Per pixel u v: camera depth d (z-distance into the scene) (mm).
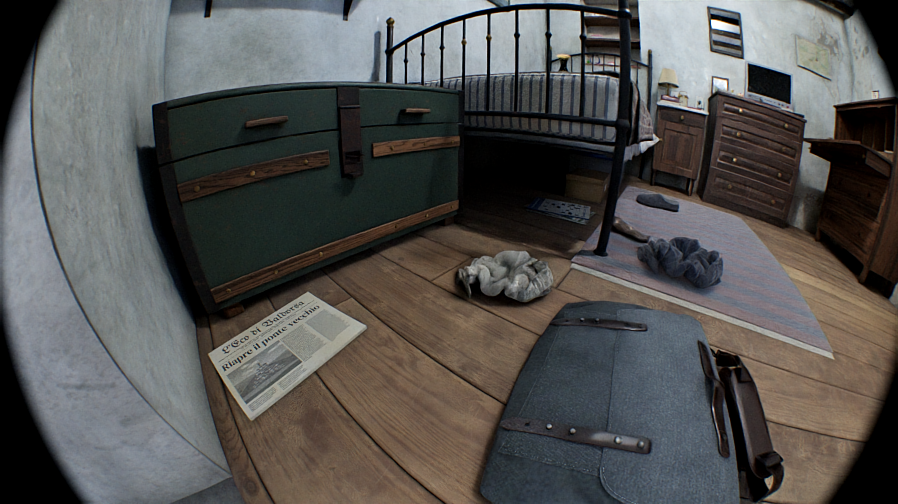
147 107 312
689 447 181
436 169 848
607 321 424
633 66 1854
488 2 1549
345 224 653
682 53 1499
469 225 994
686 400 245
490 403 350
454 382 388
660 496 141
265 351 395
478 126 987
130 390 96
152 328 194
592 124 710
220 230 413
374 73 1153
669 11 1391
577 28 2040
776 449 124
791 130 837
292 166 500
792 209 1155
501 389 374
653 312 439
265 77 784
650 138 1160
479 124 977
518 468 229
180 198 329
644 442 208
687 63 1508
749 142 1142
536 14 2059
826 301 347
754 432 160
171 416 139
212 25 528
